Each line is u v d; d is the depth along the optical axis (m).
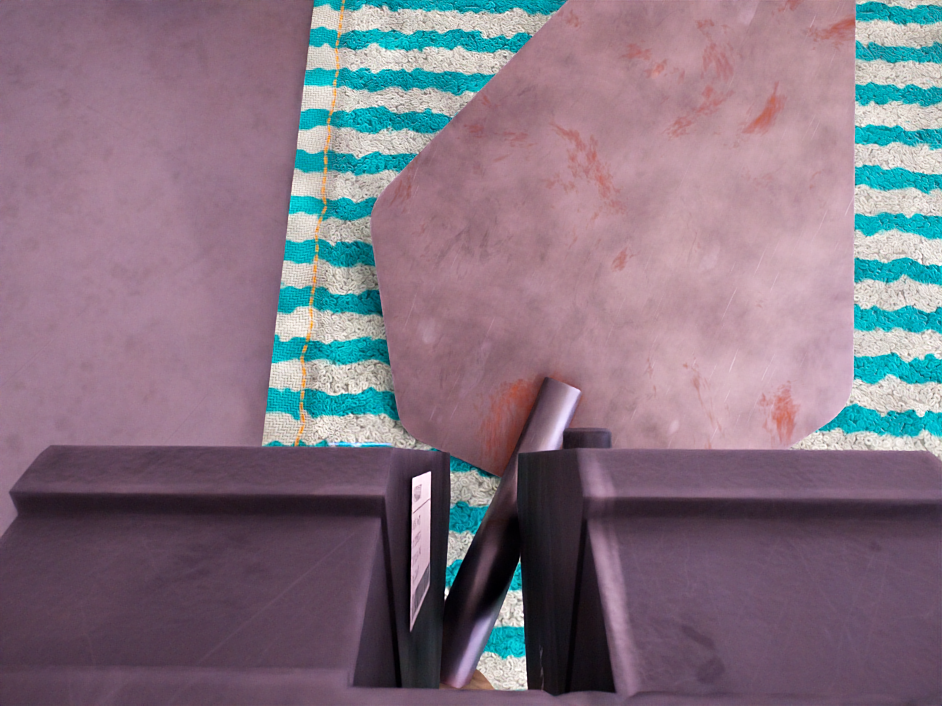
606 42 0.164
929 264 0.181
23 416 0.177
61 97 0.201
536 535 0.091
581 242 0.164
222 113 0.199
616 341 0.163
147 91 0.201
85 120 0.199
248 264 0.187
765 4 0.160
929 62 0.196
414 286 0.169
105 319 0.184
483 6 0.203
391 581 0.053
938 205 0.185
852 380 0.157
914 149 0.189
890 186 0.187
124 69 0.203
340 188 0.188
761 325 0.159
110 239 0.189
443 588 0.120
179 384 0.179
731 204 0.160
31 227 0.191
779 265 0.159
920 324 0.177
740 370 0.160
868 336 0.176
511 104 0.167
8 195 0.193
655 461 0.051
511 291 0.166
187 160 0.195
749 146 0.160
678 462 0.051
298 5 0.208
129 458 0.052
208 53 0.204
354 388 0.174
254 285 0.186
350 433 0.171
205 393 0.178
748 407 0.159
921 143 0.190
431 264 0.169
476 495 0.167
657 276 0.162
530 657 0.102
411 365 0.169
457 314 0.168
